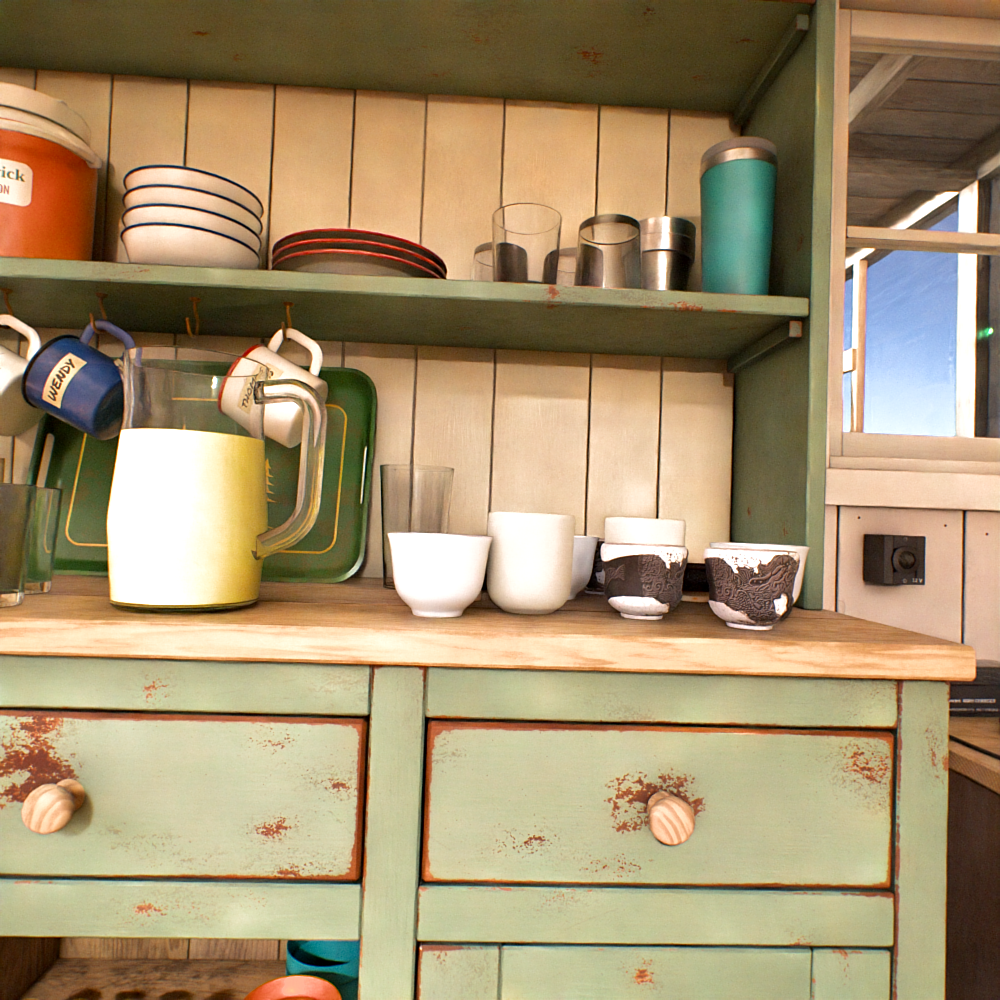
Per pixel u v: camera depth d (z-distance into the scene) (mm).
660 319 757
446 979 498
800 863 512
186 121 909
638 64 846
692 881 508
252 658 489
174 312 799
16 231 738
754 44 803
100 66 887
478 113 924
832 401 987
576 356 920
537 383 916
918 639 538
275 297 730
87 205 805
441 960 499
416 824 501
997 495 937
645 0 742
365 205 914
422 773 505
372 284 707
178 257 748
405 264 736
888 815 516
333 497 864
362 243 709
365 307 753
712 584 568
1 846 488
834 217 996
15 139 737
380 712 502
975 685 814
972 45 1017
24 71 900
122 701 495
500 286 712
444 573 543
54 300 769
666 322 767
